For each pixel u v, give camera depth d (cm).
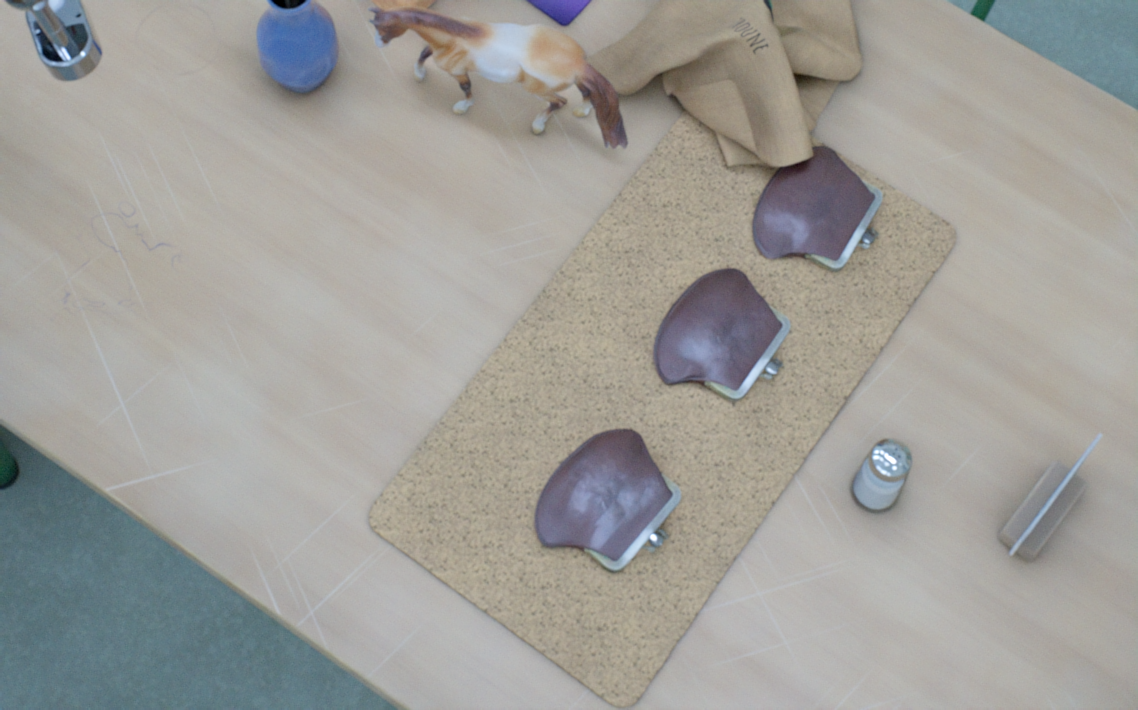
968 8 274.2
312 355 173.4
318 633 163.2
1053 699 163.0
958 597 166.3
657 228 179.4
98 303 174.8
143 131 182.2
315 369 172.9
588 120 184.3
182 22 187.2
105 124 182.4
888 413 173.0
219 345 173.5
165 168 180.7
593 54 187.2
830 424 172.4
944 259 179.5
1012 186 182.9
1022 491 170.5
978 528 168.9
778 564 167.0
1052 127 185.7
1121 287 178.9
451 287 176.6
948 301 177.8
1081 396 174.3
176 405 171.1
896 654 164.1
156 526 166.6
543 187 181.2
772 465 170.2
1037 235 180.9
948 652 164.3
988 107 186.3
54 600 235.0
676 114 184.9
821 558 167.3
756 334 173.6
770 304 176.6
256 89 184.5
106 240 177.4
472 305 176.0
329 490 168.3
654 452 170.3
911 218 180.7
